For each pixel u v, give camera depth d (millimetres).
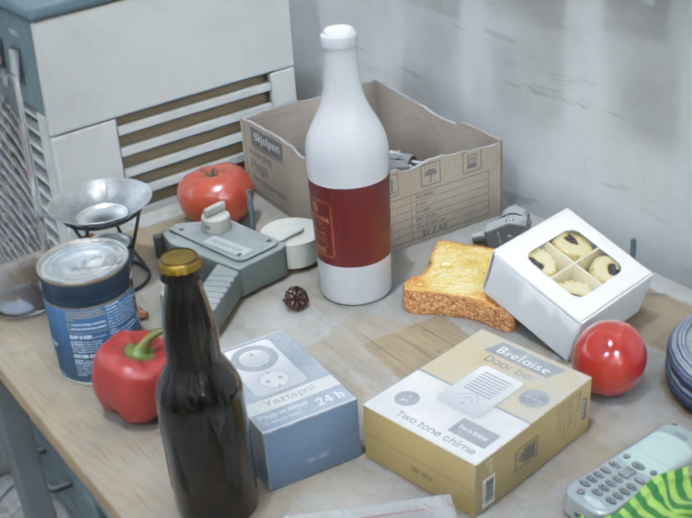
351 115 1049
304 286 1177
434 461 851
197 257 762
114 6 1321
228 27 1427
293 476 891
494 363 931
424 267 1197
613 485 826
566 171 1255
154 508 873
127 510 872
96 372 955
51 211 1157
